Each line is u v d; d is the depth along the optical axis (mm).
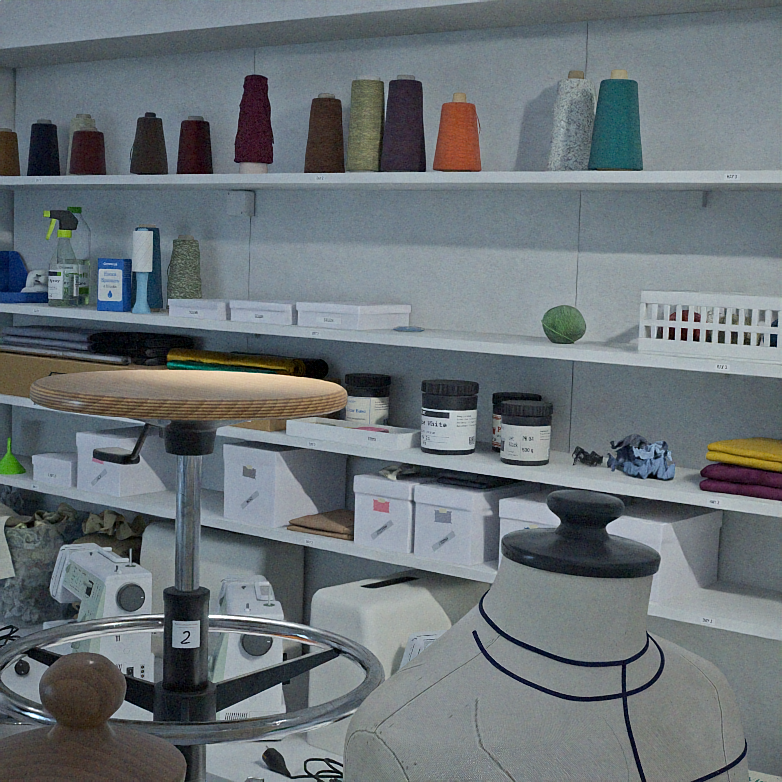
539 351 2888
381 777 994
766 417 2904
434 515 3098
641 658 1071
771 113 2861
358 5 3120
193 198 3872
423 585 3194
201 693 1601
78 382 1571
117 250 4070
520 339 3097
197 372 1733
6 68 4295
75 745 731
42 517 4128
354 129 3181
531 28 3193
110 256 4089
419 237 3415
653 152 3026
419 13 3093
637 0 2840
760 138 2878
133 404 1427
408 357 3455
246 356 3551
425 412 3106
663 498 2735
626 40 3050
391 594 3101
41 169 4060
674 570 2819
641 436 2906
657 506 2968
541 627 1042
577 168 2987
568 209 3161
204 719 1606
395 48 3428
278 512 3394
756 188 2783
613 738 1036
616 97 2792
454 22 3199
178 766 749
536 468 2943
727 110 2918
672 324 2729
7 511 4172
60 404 1467
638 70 3037
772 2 2801
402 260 3450
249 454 3421
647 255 3049
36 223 4284
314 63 3585
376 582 3267
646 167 3038
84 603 3481
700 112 2955
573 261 3160
